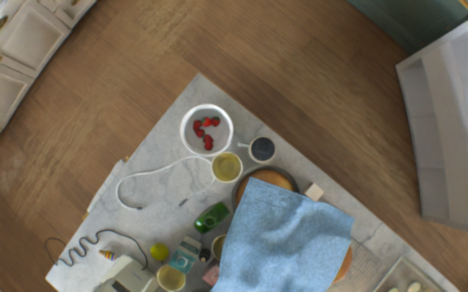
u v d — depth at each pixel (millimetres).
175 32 2234
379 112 2202
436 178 2134
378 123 2199
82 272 1255
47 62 2230
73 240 1262
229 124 1214
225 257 1143
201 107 1211
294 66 2219
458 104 1550
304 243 1202
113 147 2197
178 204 1269
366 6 2142
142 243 1262
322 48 2225
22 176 2189
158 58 2225
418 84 2168
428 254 2150
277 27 2233
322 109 2205
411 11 1821
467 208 1573
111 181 1387
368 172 2183
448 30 1675
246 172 1270
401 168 2183
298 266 1194
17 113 2213
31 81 2089
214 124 1244
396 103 2206
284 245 1210
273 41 2228
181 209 1268
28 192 2183
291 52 2224
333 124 2200
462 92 1488
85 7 2078
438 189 2130
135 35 2235
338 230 1215
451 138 1681
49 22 1847
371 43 2227
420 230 2160
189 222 1266
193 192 1271
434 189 2131
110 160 2193
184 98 1288
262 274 1177
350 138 2195
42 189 2184
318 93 2210
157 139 1281
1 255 2158
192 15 2240
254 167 1221
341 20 2236
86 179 2187
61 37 2078
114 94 2215
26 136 2204
